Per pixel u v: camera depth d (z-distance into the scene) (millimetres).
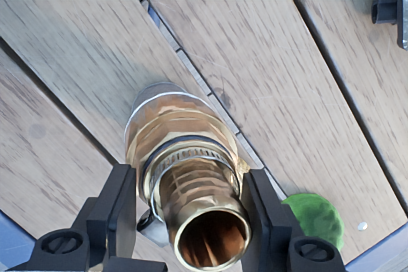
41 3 188
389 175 281
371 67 240
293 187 261
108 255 96
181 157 124
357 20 226
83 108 211
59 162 219
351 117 250
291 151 250
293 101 237
